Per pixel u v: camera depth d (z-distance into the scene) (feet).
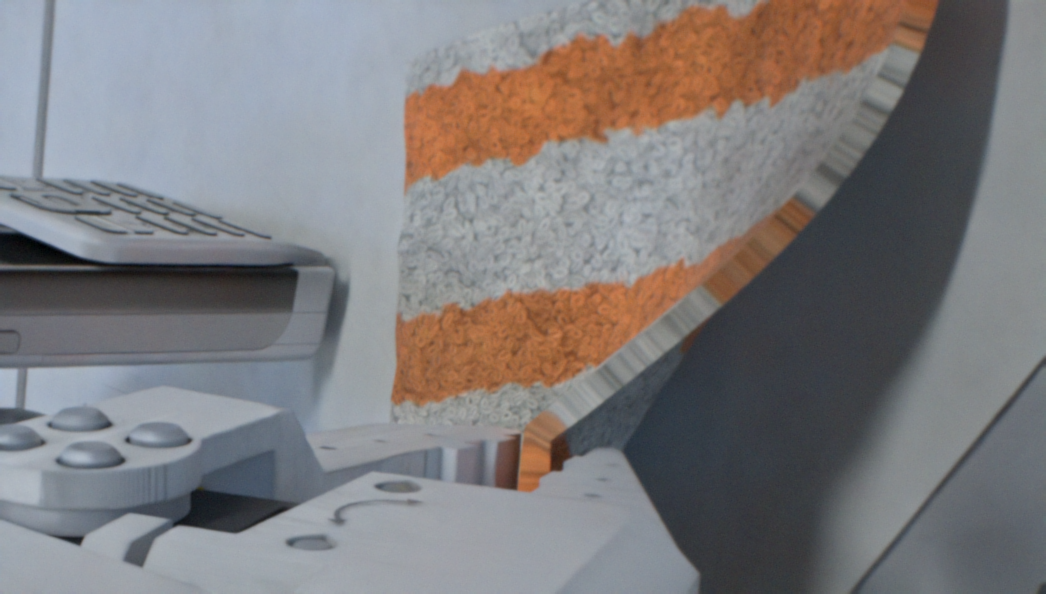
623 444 0.886
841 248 0.860
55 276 1.005
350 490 0.567
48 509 0.551
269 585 0.498
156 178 1.284
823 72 0.804
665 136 0.916
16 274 0.990
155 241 1.045
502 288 0.999
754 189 0.836
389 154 1.094
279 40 1.161
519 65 0.971
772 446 0.905
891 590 0.800
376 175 1.106
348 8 1.107
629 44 0.925
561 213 0.968
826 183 0.737
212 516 0.581
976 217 0.805
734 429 0.922
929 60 0.813
